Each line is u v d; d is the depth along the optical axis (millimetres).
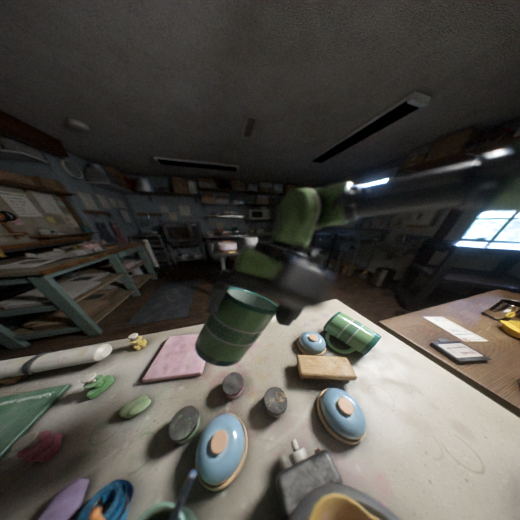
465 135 1335
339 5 585
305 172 2575
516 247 1059
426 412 244
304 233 139
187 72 848
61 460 195
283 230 142
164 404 255
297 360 306
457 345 468
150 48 730
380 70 837
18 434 214
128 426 228
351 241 2320
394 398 264
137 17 619
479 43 710
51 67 820
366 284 2293
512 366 414
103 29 658
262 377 299
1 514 159
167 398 264
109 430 223
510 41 702
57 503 158
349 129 1373
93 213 1986
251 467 190
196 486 176
